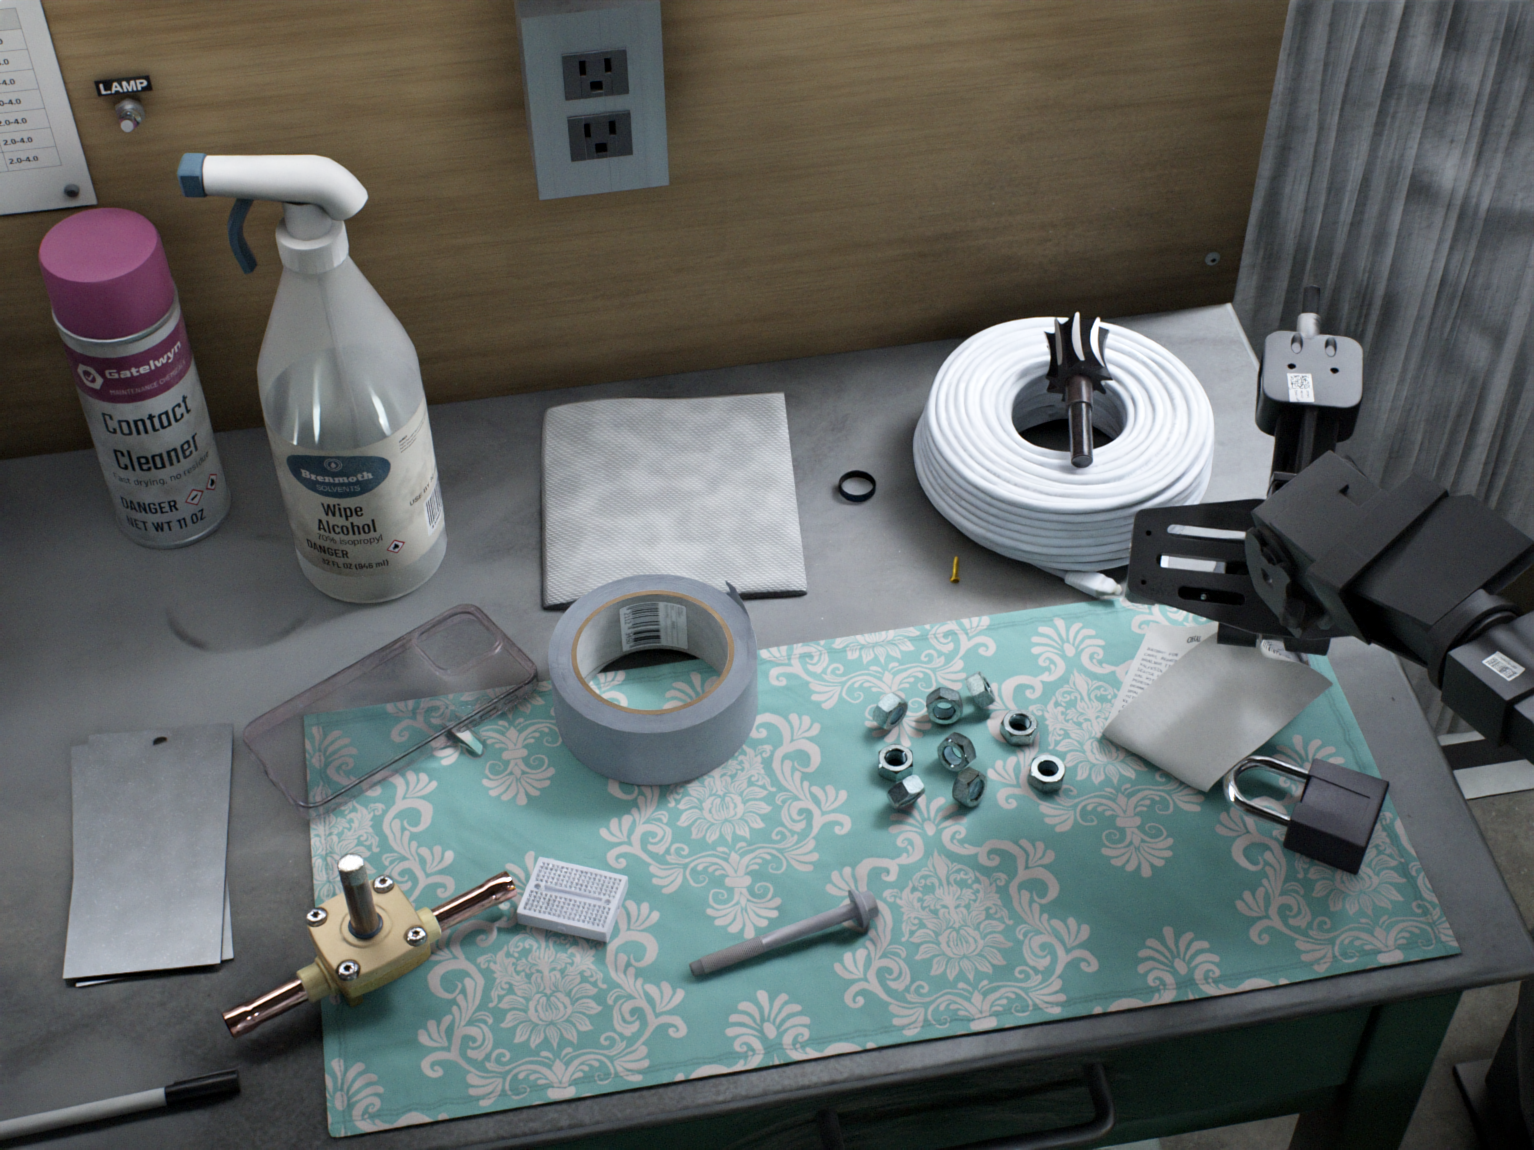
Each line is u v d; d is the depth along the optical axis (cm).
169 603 129.8
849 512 134.6
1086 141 134.8
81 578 131.1
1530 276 184.0
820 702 124.8
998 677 126.0
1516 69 167.8
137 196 125.3
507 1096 109.0
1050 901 116.3
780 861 117.9
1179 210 140.2
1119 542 129.0
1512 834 229.6
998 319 144.1
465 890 116.7
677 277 136.7
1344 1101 126.8
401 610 129.5
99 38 117.7
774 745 122.9
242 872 117.7
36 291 128.7
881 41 126.9
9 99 119.2
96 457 137.5
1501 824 230.4
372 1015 111.9
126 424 125.2
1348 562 95.0
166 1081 109.7
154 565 131.7
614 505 133.6
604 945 114.5
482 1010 112.1
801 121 129.9
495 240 132.1
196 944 114.2
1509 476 202.0
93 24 117.1
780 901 116.3
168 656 127.2
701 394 141.2
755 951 113.4
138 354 121.9
